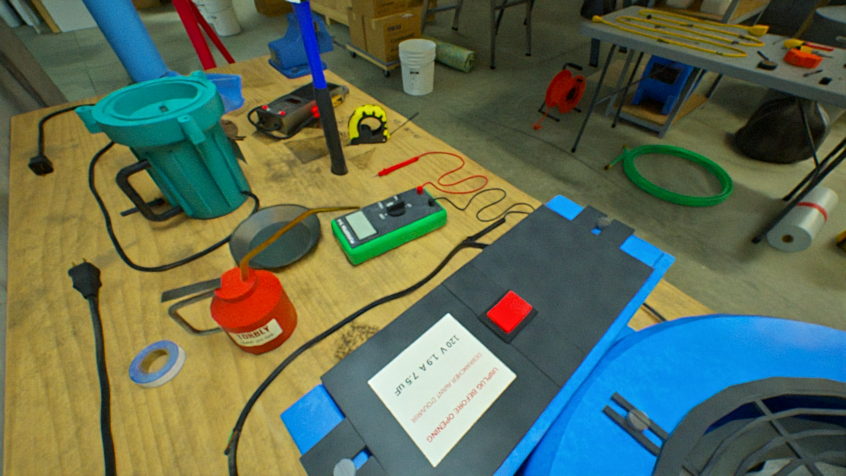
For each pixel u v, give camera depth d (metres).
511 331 0.229
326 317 0.458
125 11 0.788
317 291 0.487
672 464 0.180
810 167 2.212
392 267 0.516
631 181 2.113
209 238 0.558
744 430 0.192
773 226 1.675
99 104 0.473
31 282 0.498
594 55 3.310
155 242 0.552
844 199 1.995
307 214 0.343
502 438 0.189
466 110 2.751
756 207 1.948
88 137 0.773
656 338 0.234
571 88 2.502
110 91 2.999
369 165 0.697
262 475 0.338
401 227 0.524
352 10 3.133
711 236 1.792
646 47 1.683
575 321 0.238
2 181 0.646
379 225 0.524
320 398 0.207
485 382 0.209
